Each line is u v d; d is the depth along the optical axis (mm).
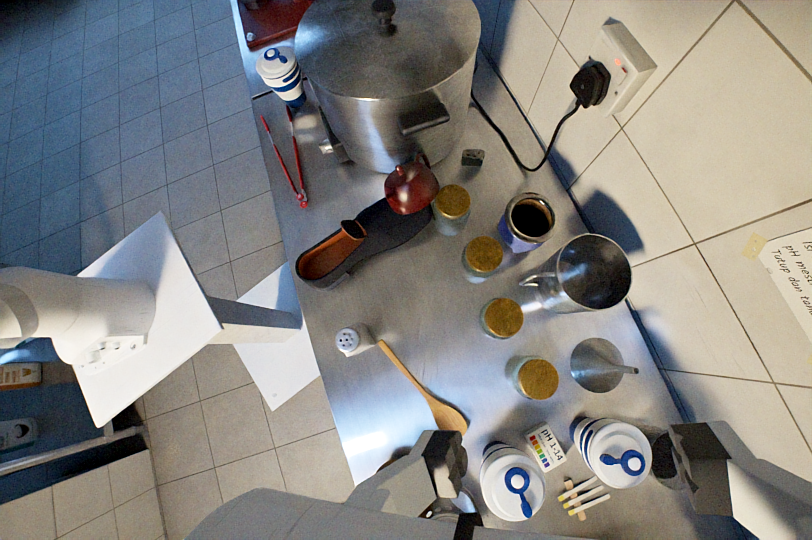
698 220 377
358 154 605
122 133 1772
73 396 1169
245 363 1351
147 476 1223
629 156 453
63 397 1170
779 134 262
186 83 1840
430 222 637
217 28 1958
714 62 292
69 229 1616
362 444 535
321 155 695
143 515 1137
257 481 1228
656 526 468
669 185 402
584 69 399
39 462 891
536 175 651
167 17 2036
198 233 1551
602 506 483
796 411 324
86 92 1898
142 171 1683
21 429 1079
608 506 482
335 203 661
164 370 576
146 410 1329
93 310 494
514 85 693
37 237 1618
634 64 354
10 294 380
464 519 65
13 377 1100
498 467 407
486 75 728
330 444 1255
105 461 1276
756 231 311
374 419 546
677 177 386
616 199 516
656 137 395
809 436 316
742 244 331
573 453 509
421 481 102
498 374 553
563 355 554
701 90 316
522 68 635
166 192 1632
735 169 311
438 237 628
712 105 311
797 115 244
